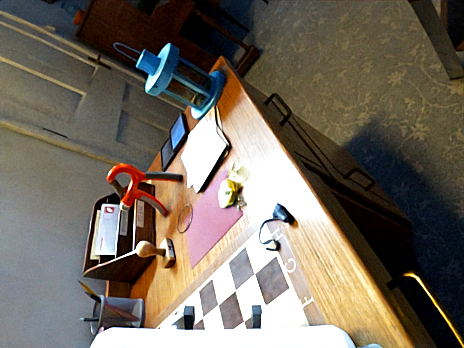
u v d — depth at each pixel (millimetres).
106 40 1676
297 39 1729
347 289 242
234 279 371
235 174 445
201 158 551
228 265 391
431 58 960
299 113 1484
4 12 1271
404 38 1084
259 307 247
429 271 765
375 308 216
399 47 1093
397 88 1049
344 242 261
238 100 531
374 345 196
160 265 573
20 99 940
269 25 2104
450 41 715
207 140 556
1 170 685
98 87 1373
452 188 786
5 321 452
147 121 1449
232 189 438
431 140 883
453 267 716
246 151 450
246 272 356
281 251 320
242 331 201
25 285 532
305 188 323
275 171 376
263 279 329
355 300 233
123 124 1286
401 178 932
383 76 1120
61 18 1740
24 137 822
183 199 586
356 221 613
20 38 1231
